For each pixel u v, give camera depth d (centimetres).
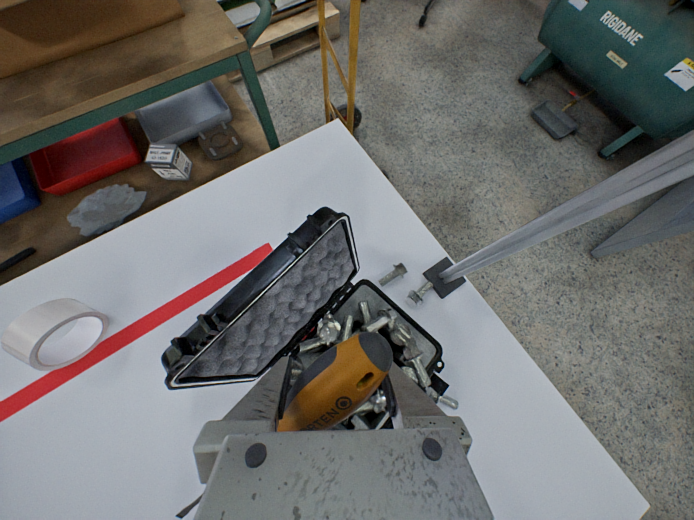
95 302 43.5
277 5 153.7
